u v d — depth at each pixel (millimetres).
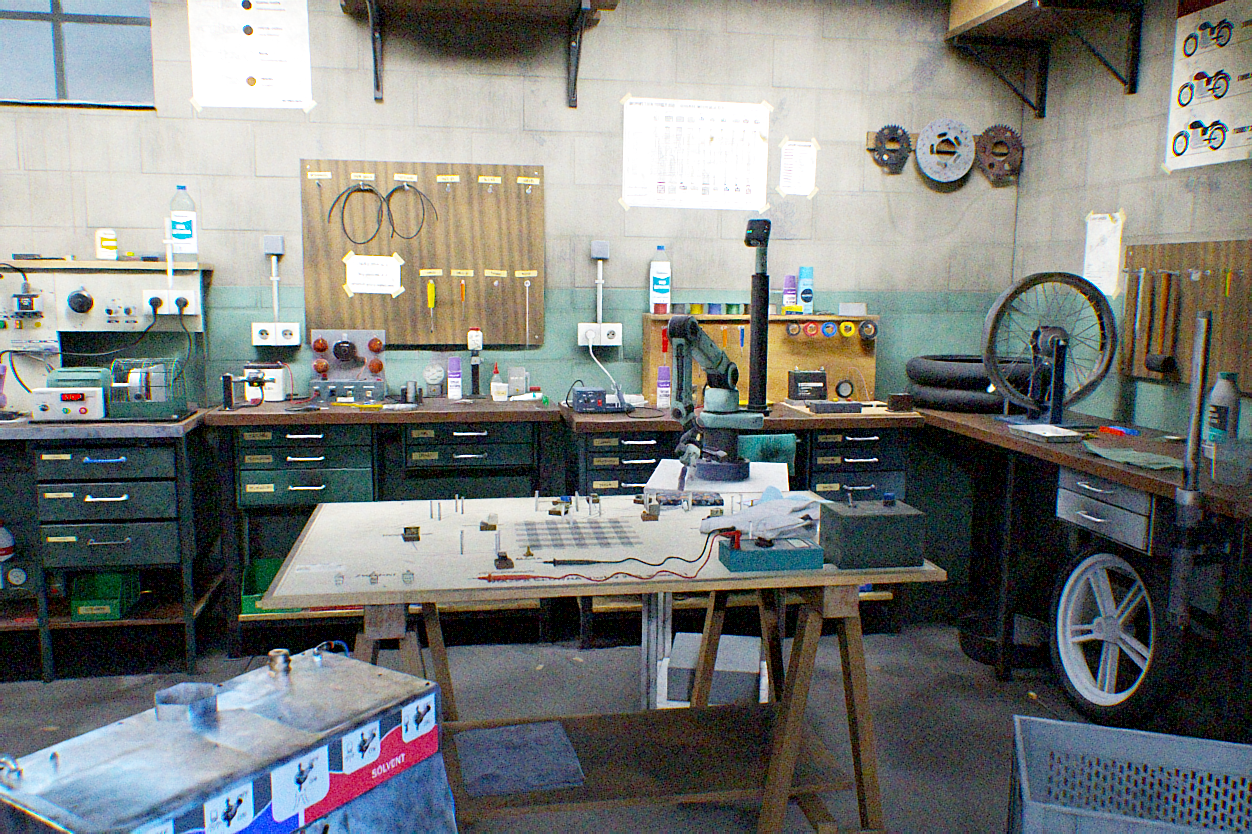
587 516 2358
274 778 1086
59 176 3749
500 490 4185
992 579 4539
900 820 2581
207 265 3769
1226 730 2467
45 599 3355
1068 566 3322
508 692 3353
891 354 4389
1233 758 2081
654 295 4097
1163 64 3476
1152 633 2925
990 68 4117
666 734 2360
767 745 2310
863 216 4282
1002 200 4375
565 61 3993
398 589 1792
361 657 1831
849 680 2013
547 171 4040
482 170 3981
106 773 1056
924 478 4495
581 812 2604
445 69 3922
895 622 3936
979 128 4314
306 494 3560
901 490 3846
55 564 3330
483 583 1833
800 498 2465
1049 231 4151
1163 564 2962
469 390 4108
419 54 3899
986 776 2815
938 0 4208
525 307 4082
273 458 3524
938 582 4575
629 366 4203
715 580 1867
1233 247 3152
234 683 1294
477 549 2062
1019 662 3593
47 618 3369
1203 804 2111
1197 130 3318
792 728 1993
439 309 4027
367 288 3969
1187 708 3281
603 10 3990
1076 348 3981
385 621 1793
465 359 4089
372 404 3741
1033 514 4297
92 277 3588
